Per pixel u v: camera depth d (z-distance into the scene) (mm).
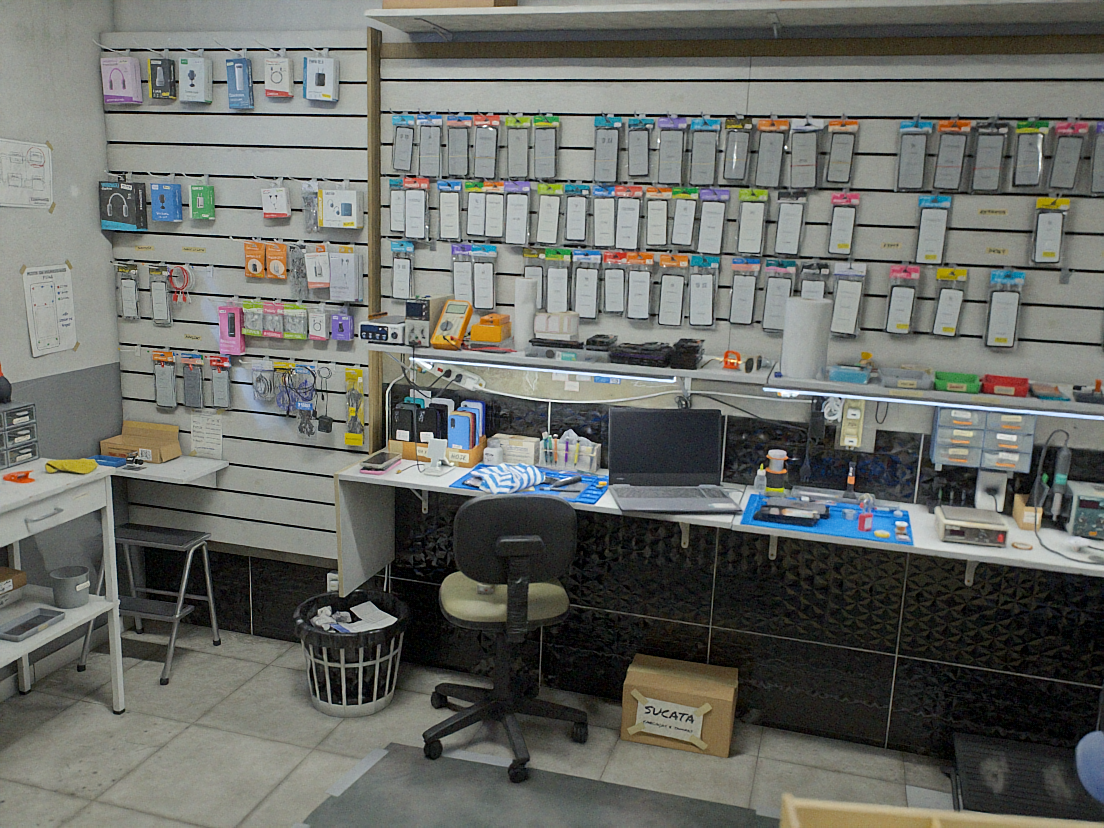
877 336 3000
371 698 3344
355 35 3228
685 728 3178
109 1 3533
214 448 3703
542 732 3280
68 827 2716
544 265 3259
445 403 3424
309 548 3671
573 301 3255
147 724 3245
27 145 3242
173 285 3561
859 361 2990
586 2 3073
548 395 3366
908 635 3162
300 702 3417
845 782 3061
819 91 2912
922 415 3026
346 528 3261
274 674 3608
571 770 3068
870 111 2883
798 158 2940
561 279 3223
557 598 3075
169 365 3662
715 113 3009
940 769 3131
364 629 3336
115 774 2966
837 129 2905
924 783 3072
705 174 3039
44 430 3431
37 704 3347
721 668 3337
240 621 3921
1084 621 2999
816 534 2751
